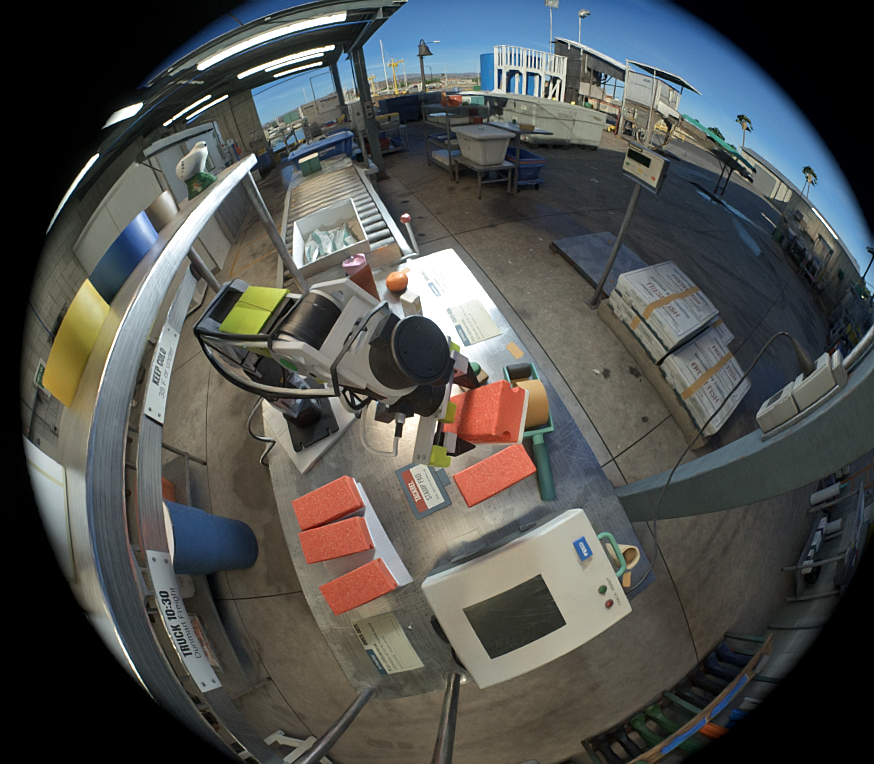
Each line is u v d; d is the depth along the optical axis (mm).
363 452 579
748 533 972
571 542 331
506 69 4780
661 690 544
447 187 2973
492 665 246
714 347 1366
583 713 605
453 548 478
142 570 704
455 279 813
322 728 518
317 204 1157
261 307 233
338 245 828
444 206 2691
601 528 475
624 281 1464
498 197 2776
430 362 220
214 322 228
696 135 3534
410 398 288
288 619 975
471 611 292
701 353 1347
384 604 423
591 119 3556
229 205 2770
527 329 1809
